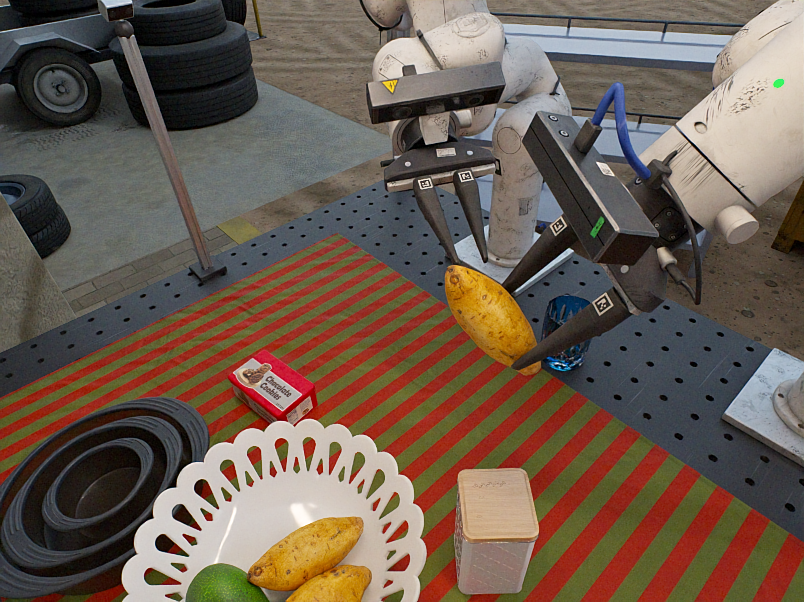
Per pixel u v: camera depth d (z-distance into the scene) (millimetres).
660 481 714
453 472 735
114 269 2673
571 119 357
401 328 962
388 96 454
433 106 470
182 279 1100
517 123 884
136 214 3086
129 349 945
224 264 1136
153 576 642
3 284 1893
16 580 587
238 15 5835
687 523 669
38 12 4045
